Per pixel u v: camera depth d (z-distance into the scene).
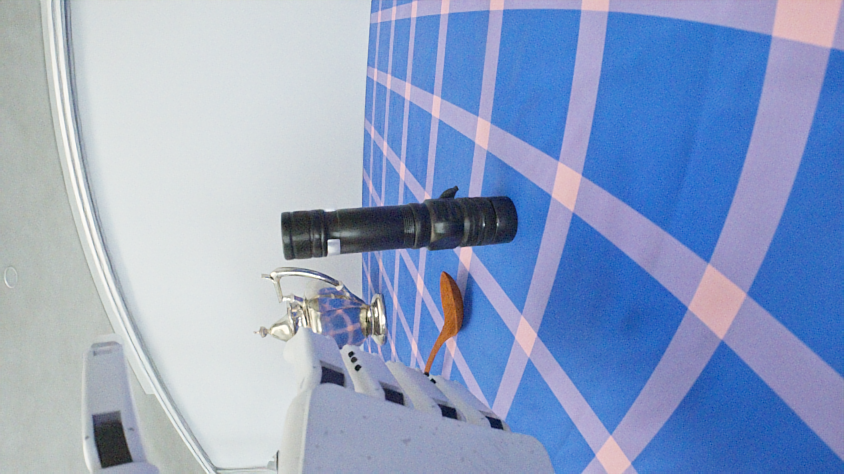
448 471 0.085
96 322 2.252
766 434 0.073
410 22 0.370
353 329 0.580
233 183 0.636
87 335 2.077
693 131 0.101
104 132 0.499
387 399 0.111
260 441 0.999
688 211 0.108
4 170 1.240
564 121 0.168
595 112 0.147
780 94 0.067
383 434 0.085
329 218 0.192
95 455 0.051
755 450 0.076
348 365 0.140
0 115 1.163
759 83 0.073
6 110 1.206
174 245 0.649
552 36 0.164
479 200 0.217
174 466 3.088
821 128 0.058
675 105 0.106
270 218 0.692
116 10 0.409
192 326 0.746
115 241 0.597
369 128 0.618
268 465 0.546
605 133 0.143
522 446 0.106
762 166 0.078
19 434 1.107
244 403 0.902
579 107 0.156
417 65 0.361
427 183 0.364
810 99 0.059
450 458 0.089
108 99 0.476
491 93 0.231
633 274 0.136
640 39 0.114
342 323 0.563
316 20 0.545
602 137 0.145
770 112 0.072
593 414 0.159
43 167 1.625
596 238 0.156
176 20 0.462
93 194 0.536
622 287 0.142
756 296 0.083
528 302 0.213
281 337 0.578
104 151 0.514
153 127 0.534
